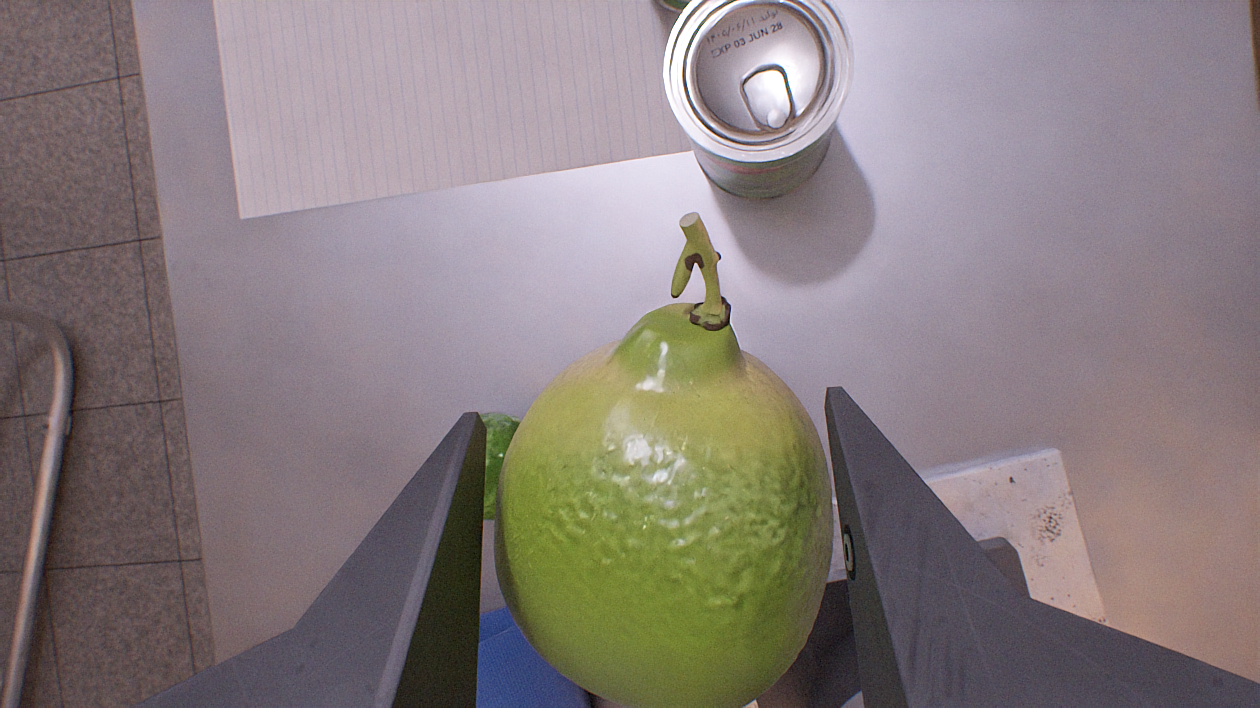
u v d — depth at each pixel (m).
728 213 0.416
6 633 1.533
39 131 1.471
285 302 0.463
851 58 0.296
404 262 0.449
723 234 0.417
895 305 0.403
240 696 0.097
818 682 0.380
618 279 0.428
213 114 0.466
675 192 0.420
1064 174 0.387
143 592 1.475
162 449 1.455
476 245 0.441
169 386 1.447
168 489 1.456
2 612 1.533
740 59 0.307
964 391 0.399
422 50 0.441
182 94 0.469
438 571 0.112
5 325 1.503
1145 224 0.381
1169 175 0.379
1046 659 0.089
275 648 0.102
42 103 1.467
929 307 0.400
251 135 0.462
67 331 1.479
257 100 0.460
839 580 0.391
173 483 1.454
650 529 0.117
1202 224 0.377
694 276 0.420
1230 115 0.373
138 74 1.430
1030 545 0.389
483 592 0.449
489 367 0.443
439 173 0.442
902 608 0.096
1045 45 0.386
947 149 0.396
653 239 0.423
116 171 1.446
